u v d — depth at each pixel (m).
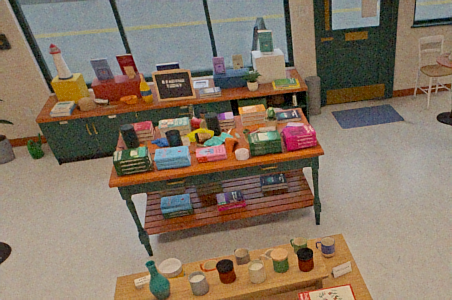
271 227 3.847
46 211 4.090
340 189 4.303
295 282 2.016
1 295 3.257
